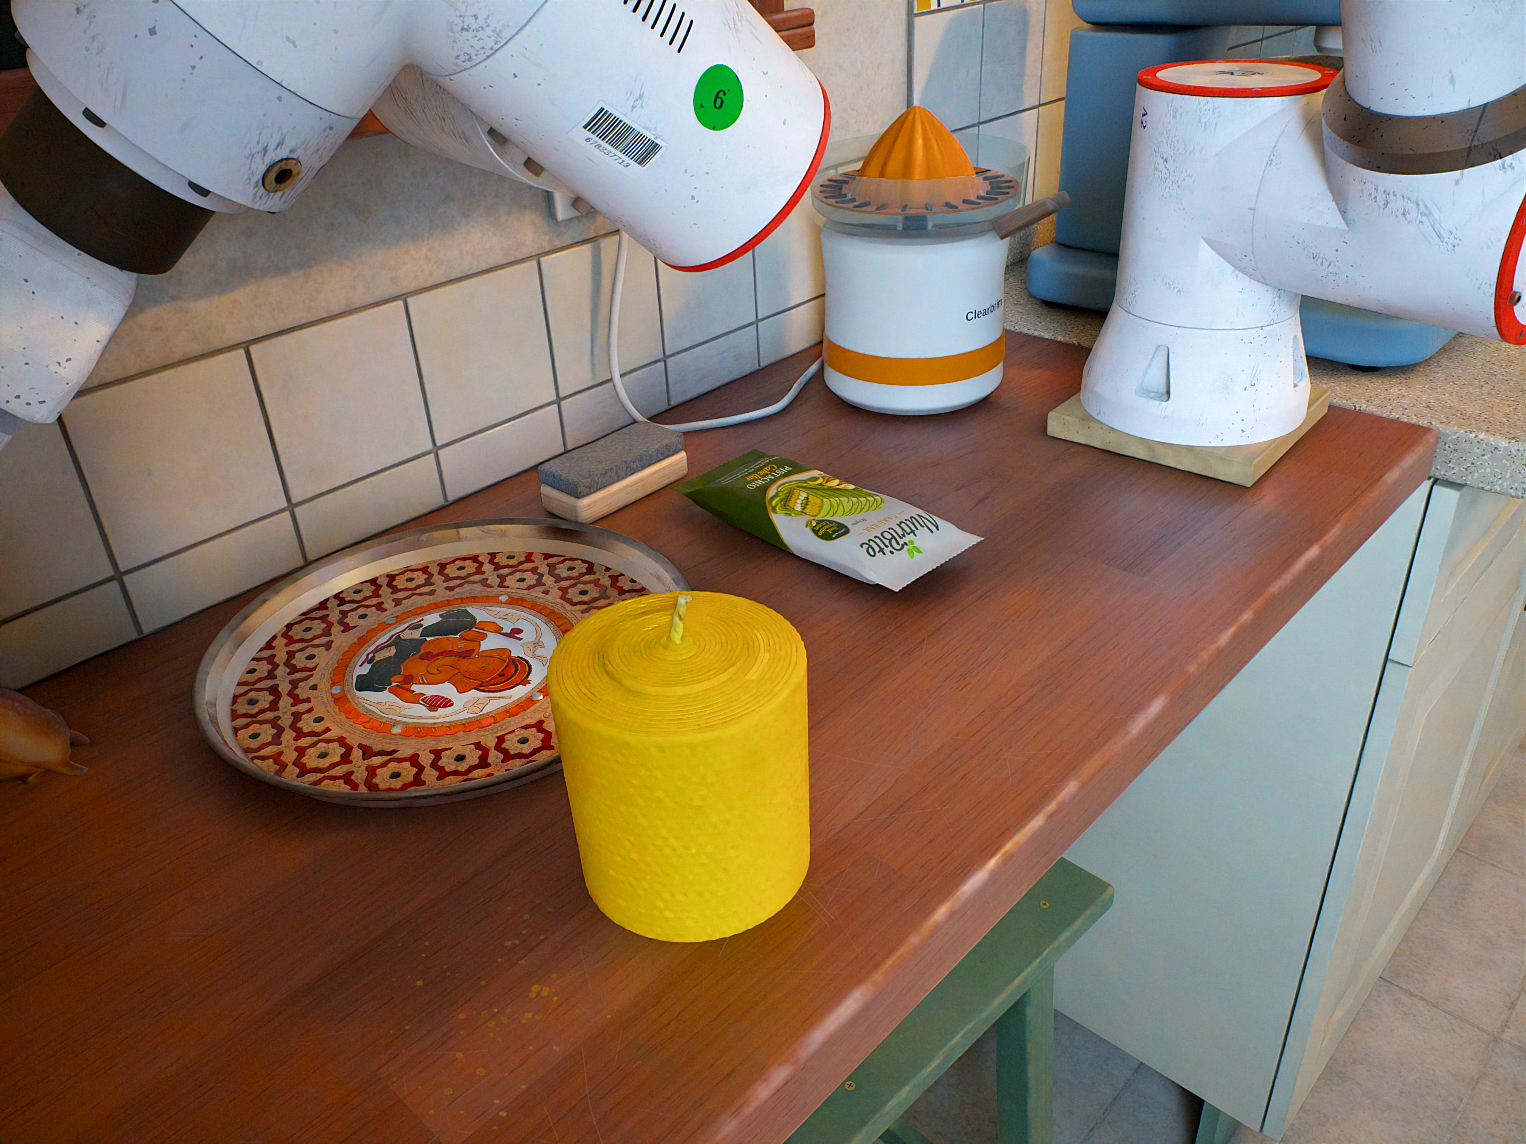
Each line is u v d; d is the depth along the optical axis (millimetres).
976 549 707
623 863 445
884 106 992
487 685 609
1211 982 1180
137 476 634
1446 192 590
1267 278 715
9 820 538
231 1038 431
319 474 712
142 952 468
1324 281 680
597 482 747
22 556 605
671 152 350
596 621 471
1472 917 1601
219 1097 410
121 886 499
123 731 592
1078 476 782
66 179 309
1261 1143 1339
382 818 528
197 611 684
